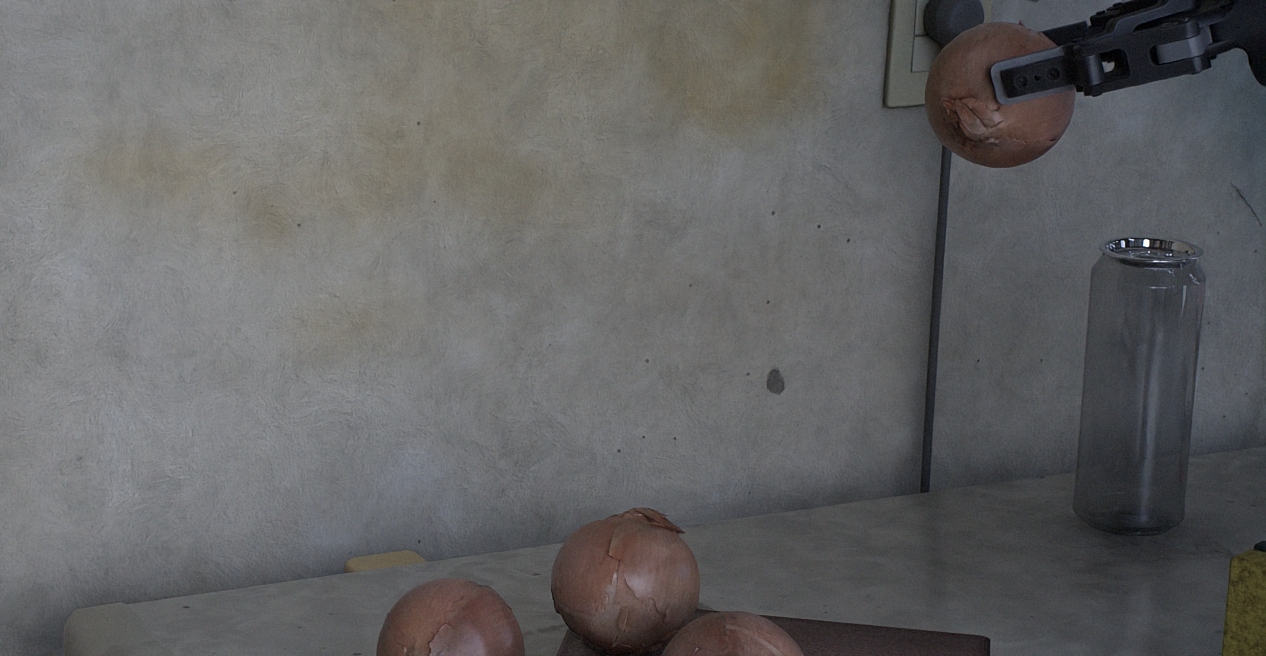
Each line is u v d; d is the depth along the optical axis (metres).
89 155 1.568
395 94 1.642
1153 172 1.912
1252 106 1.934
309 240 1.643
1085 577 1.603
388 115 1.644
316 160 1.631
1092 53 1.345
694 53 1.725
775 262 1.795
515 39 1.667
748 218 1.776
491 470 1.743
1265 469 1.809
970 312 1.876
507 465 1.747
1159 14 1.369
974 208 1.853
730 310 1.789
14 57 1.534
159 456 1.639
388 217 1.662
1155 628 1.529
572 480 1.772
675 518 1.815
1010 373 1.905
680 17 1.713
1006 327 1.893
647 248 1.749
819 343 1.828
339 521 1.705
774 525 1.673
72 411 1.606
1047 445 1.937
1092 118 1.876
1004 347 1.897
